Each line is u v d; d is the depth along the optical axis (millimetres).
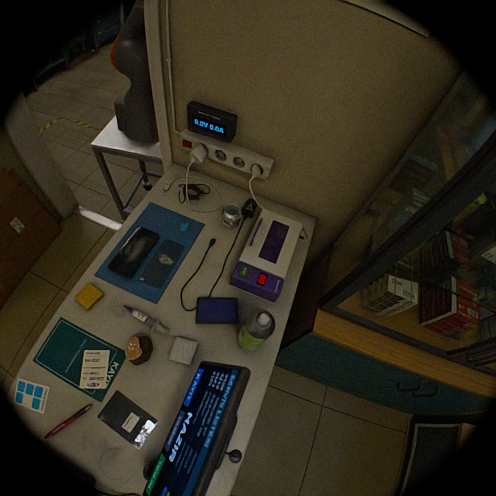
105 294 612
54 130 2192
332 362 960
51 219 1568
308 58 483
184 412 408
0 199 1180
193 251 713
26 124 1145
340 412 1406
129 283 634
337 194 745
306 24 432
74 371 513
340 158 647
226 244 742
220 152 743
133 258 658
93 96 2545
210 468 282
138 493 419
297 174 739
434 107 463
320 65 487
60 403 475
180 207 783
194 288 659
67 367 514
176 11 476
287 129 635
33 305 1409
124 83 2750
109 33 3190
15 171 1234
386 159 601
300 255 765
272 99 584
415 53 399
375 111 521
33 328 1346
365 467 1262
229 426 311
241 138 706
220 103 638
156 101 688
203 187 839
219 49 525
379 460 1288
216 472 466
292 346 968
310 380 1474
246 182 838
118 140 1196
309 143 645
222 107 646
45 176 1425
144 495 344
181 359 558
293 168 727
